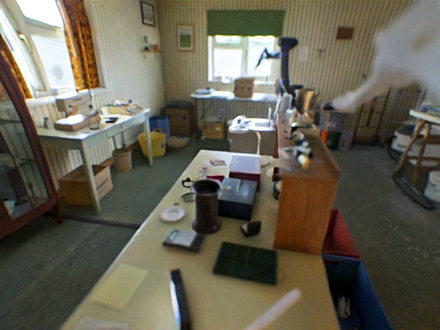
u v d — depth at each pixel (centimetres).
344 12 371.2
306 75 414.9
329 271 154.3
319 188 74.3
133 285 71.7
